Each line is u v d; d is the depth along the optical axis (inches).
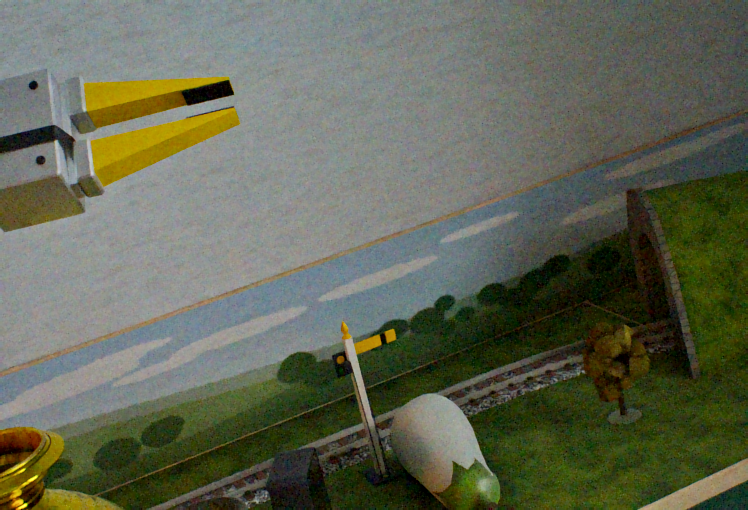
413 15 53.75
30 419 49.17
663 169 59.24
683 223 49.56
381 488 45.78
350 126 53.55
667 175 59.40
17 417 48.94
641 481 41.97
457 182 56.19
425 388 53.56
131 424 50.91
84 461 50.40
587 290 58.80
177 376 51.31
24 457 38.11
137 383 50.67
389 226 55.23
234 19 50.59
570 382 50.75
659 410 46.59
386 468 46.98
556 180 56.96
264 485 47.76
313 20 51.96
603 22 57.68
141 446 51.26
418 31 53.99
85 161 30.14
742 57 61.29
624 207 58.75
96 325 50.70
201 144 51.03
